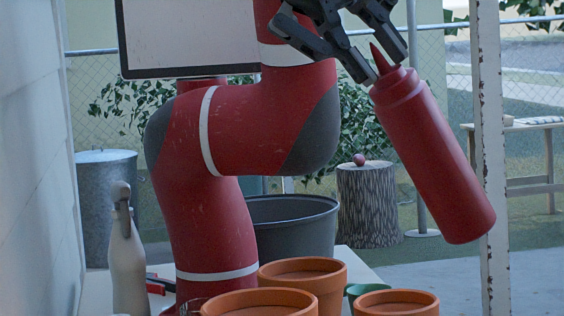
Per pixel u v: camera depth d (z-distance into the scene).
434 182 0.898
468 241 0.915
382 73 0.889
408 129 0.883
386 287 1.596
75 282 2.040
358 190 5.417
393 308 1.358
